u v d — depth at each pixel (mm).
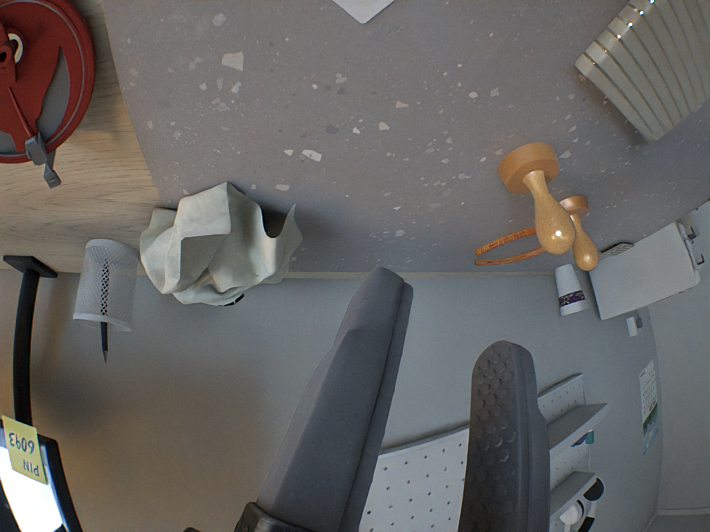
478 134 184
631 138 175
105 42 72
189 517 257
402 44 116
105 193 177
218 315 409
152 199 203
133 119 122
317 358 439
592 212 324
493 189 256
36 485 59
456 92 148
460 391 499
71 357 278
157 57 93
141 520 218
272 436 365
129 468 254
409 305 61
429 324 533
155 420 307
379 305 57
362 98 149
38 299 275
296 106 148
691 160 189
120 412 287
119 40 74
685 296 812
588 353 685
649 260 533
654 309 993
